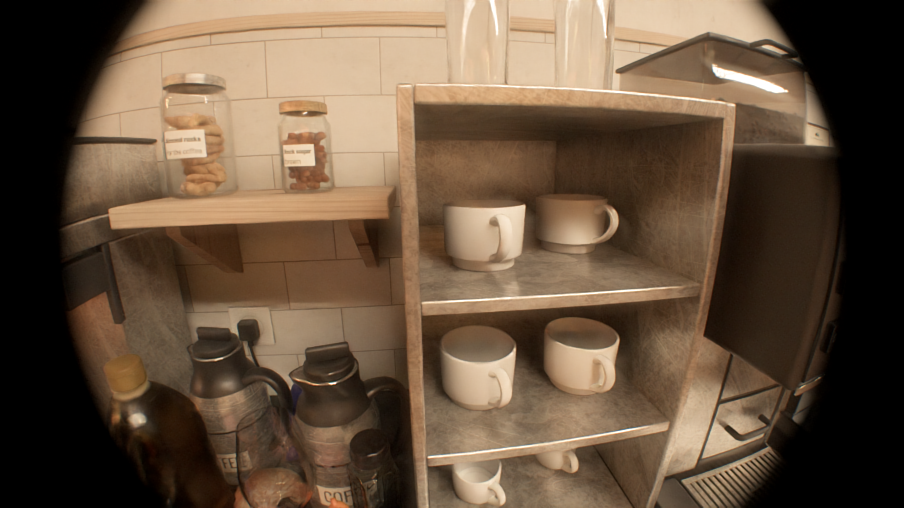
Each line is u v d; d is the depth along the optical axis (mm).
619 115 263
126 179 433
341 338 685
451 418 339
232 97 559
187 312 634
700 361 373
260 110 571
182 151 414
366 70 578
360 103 590
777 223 245
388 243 652
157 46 518
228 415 435
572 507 376
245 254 624
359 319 680
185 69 536
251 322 625
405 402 464
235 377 453
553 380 386
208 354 433
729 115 247
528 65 608
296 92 572
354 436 367
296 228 625
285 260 636
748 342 273
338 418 396
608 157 424
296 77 566
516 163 577
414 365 262
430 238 478
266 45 547
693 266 293
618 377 397
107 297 400
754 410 416
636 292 276
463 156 564
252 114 570
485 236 308
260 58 551
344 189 539
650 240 352
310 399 400
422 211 576
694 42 370
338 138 598
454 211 315
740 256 283
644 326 365
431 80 595
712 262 275
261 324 648
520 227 324
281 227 621
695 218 288
